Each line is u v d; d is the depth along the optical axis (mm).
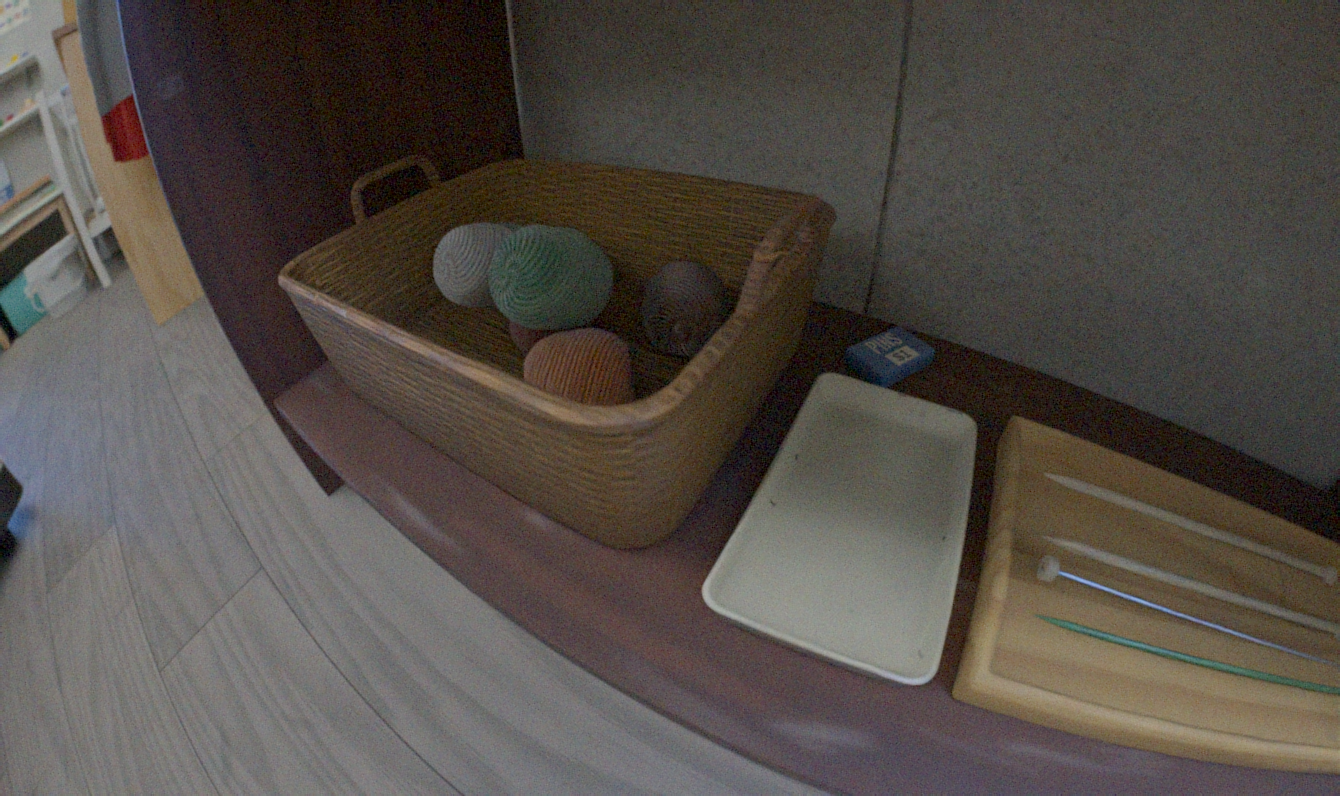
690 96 436
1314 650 125
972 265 393
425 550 271
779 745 186
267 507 440
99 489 421
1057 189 315
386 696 305
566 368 290
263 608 346
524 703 314
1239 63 163
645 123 477
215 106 241
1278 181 185
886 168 387
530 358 300
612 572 261
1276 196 192
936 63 312
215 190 270
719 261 429
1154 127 239
